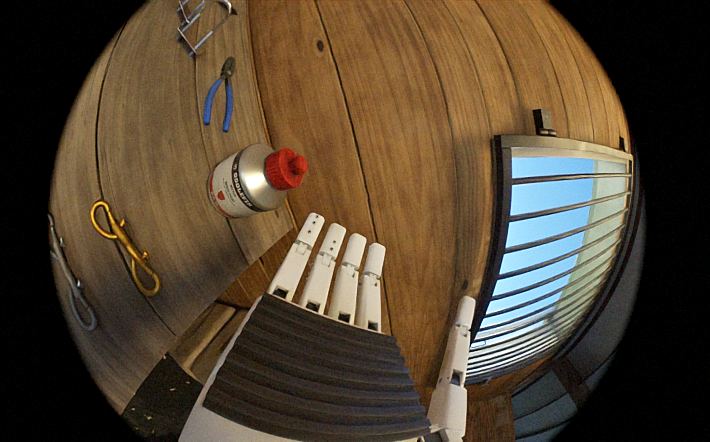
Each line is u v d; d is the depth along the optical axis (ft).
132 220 0.277
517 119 0.690
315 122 1.044
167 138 0.393
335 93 0.939
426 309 1.468
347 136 1.042
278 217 1.085
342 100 0.951
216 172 0.570
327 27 0.719
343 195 1.210
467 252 1.158
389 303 1.524
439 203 1.076
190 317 0.427
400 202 1.137
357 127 1.005
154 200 0.365
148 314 0.269
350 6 0.605
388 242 1.275
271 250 1.583
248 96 0.827
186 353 1.223
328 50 0.809
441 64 0.705
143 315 0.249
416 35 0.646
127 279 0.229
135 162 0.275
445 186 1.023
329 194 1.230
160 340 0.273
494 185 0.921
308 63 0.870
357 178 1.141
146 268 0.299
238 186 0.535
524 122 0.679
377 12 0.605
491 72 0.615
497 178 0.830
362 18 0.650
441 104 0.824
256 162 0.560
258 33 0.771
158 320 0.298
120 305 0.176
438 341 1.651
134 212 0.286
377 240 1.296
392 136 0.981
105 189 0.168
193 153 0.525
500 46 0.482
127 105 0.173
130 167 0.258
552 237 0.784
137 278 0.260
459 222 1.097
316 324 0.219
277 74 0.933
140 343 0.193
